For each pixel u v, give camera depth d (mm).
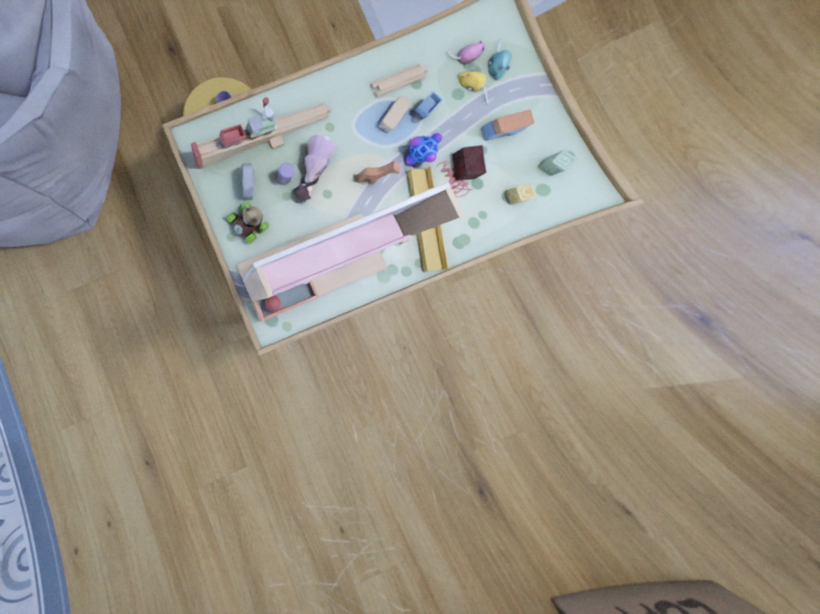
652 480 1549
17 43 1306
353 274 1085
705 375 1591
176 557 1477
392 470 1525
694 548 1533
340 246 764
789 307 1621
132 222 1612
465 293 1606
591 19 1735
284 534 1492
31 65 1339
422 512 1512
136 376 1544
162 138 1654
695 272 1630
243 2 1729
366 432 1538
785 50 1714
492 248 1117
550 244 1635
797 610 1529
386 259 1108
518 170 1144
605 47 1724
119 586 1465
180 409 1534
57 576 1465
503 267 1621
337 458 1526
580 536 1522
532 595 1499
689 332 1606
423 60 1176
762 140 1683
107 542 1478
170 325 1568
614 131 1688
